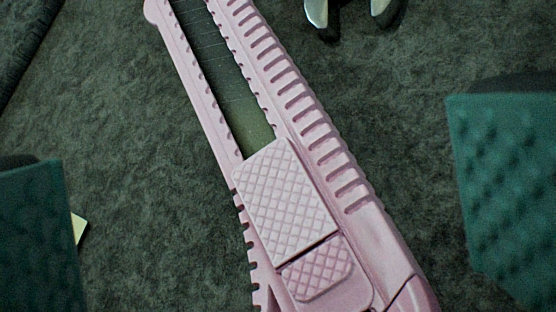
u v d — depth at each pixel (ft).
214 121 0.496
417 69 0.467
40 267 0.221
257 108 0.489
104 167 0.593
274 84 0.483
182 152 0.551
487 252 0.221
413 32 0.481
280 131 0.461
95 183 0.591
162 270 0.513
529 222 0.172
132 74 0.624
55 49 0.706
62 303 0.229
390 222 0.411
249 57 0.507
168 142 0.564
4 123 0.700
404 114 0.458
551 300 0.172
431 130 0.443
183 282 0.498
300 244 0.404
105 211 0.570
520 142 0.170
